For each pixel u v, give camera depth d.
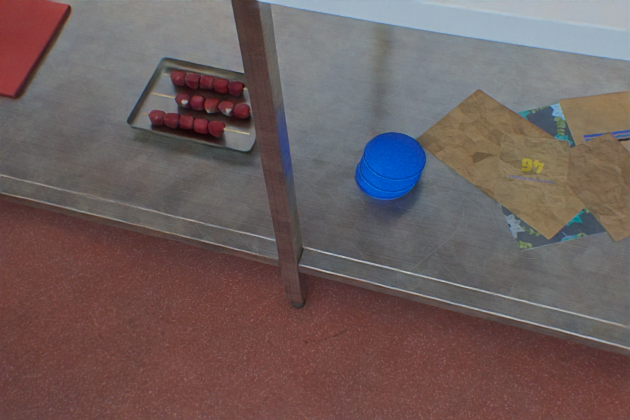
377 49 1.768
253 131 1.648
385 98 1.682
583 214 1.485
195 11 1.871
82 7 1.895
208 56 1.784
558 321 1.364
